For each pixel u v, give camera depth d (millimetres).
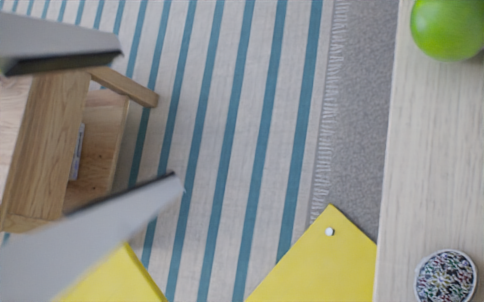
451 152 370
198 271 1381
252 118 1422
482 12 335
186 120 1544
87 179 1529
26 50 118
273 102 1400
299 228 1263
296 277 1221
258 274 1288
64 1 2036
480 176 356
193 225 1429
